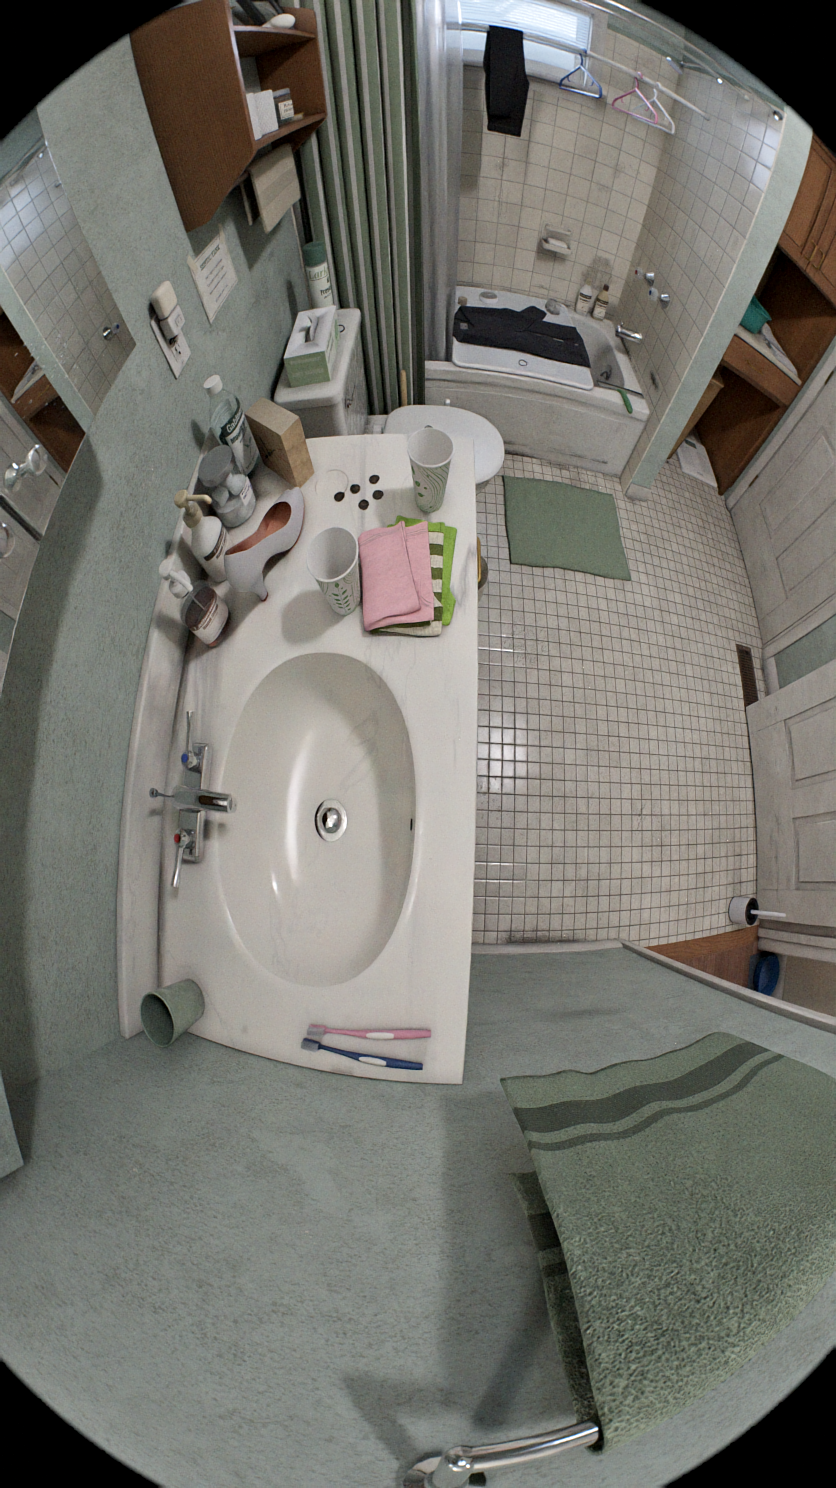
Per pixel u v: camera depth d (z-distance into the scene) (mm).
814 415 767
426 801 557
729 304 600
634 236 902
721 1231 99
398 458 663
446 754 567
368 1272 187
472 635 597
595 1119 269
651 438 1280
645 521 1588
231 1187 246
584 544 1550
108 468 368
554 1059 547
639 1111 261
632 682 1450
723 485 1572
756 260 383
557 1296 127
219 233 406
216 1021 506
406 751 622
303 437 583
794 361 745
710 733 1405
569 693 1448
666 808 1361
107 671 436
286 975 533
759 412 1130
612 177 666
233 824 603
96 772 422
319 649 601
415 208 686
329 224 728
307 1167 303
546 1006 775
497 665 1472
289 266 740
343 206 627
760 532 1372
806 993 948
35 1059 243
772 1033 413
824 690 897
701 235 527
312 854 679
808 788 992
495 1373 93
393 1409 68
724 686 1439
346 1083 477
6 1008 218
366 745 701
